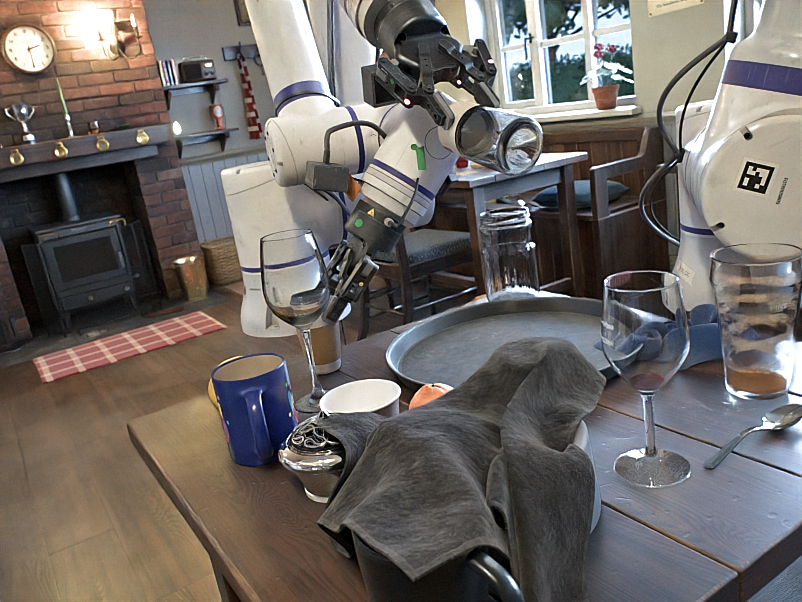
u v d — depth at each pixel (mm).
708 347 838
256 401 710
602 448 679
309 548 595
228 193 1171
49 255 4260
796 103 711
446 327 1088
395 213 928
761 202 742
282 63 1015
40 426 3016
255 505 675
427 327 1070
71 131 4373
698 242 984
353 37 1184
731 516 549
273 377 739
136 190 4873
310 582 551
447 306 3807
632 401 764
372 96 877
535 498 493
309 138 979
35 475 2554
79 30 4380
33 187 4725
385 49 797
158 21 5039
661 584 490
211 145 5384
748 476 597
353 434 642
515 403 586
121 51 4497
